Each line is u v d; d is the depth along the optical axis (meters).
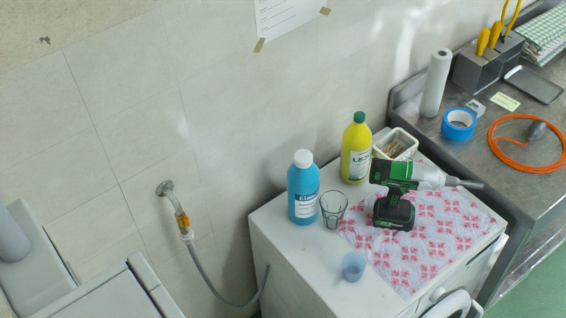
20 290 0.705
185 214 1.417
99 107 1.122
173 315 0.478
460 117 1.821
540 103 1.879
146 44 1.100
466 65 1.867
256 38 1.287
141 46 1.096
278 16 1.287
